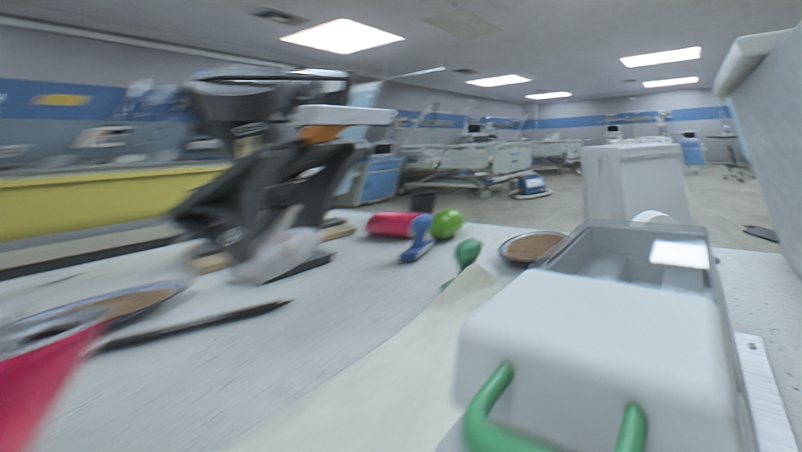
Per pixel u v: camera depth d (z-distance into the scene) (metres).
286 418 0.173
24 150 1.968
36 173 1.747
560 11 2.535
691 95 6.676
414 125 4.813
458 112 5.814
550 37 3.171
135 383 0.207
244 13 2.328
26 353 0.111
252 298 0.320
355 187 3.327
